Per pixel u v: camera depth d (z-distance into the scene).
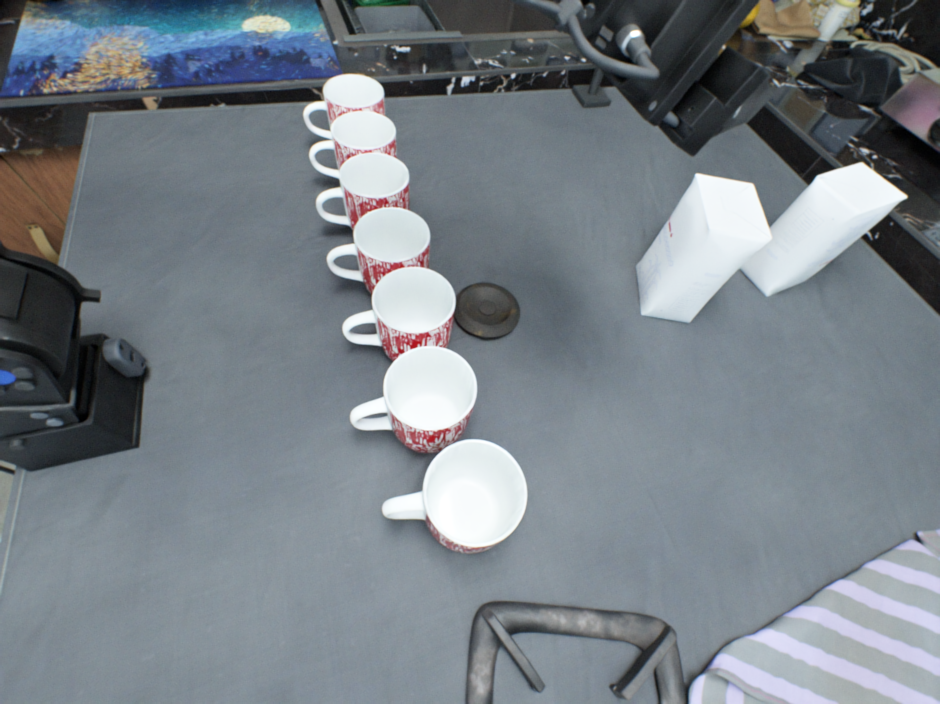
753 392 0.525
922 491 0.483
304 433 0.435
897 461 0.499
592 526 0.421
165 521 0.380
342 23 0.866
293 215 0.588
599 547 0.411
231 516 0.388
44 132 0.678
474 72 0.833
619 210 0.674
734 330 0.574
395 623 0.361
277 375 0.464
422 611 0.368
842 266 0.668
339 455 0.428
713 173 0.757
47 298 0.299
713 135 0.224
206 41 0.774
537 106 0.803
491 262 0.586
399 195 0.507
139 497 0.387
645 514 0.433
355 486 0.414
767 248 0.581
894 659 0.385
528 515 0.419
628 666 0.365
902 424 0.527
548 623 0.360
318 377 0.468
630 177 0.722
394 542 0.393
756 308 0.599
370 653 0.349
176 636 0.340
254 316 0.498
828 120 0.899
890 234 0.764
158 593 0.353
